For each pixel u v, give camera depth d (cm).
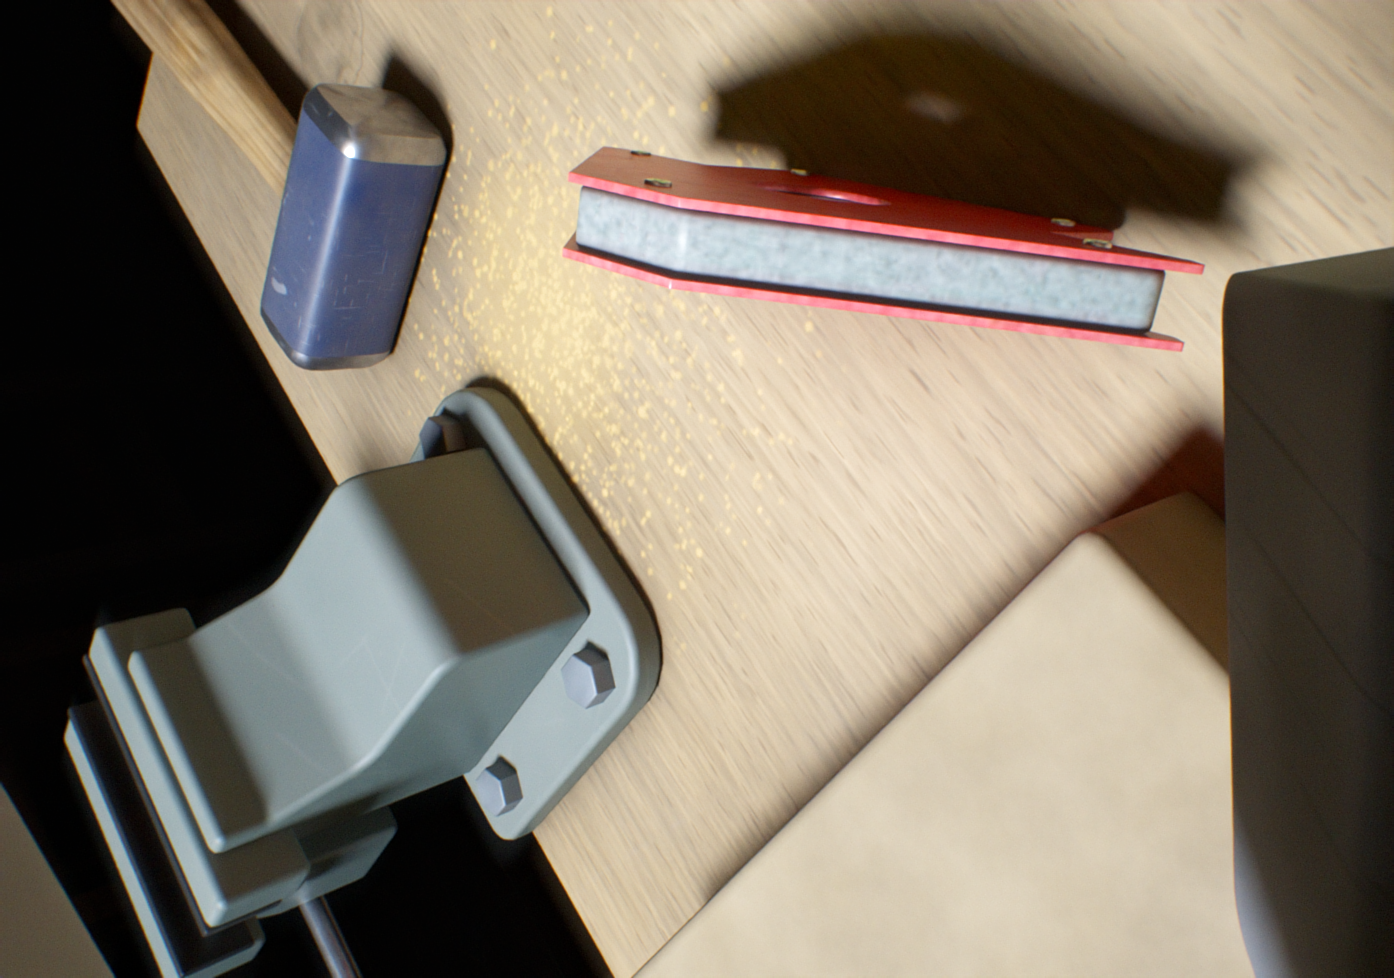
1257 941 9.7
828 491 30.9
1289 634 7.5
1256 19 21.9
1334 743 7.0
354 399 46.9
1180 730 20.0
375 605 34.8
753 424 32.3
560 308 37.1
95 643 37.5
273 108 43.7
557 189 36.3
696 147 32.1
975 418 27.5
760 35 29.9
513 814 41.5
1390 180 20.9
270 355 51.2
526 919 207.8
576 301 36.5
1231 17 22.2
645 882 39.1
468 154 39.1
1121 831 21.1
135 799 39.6
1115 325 20.2
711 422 33.4
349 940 259.2
